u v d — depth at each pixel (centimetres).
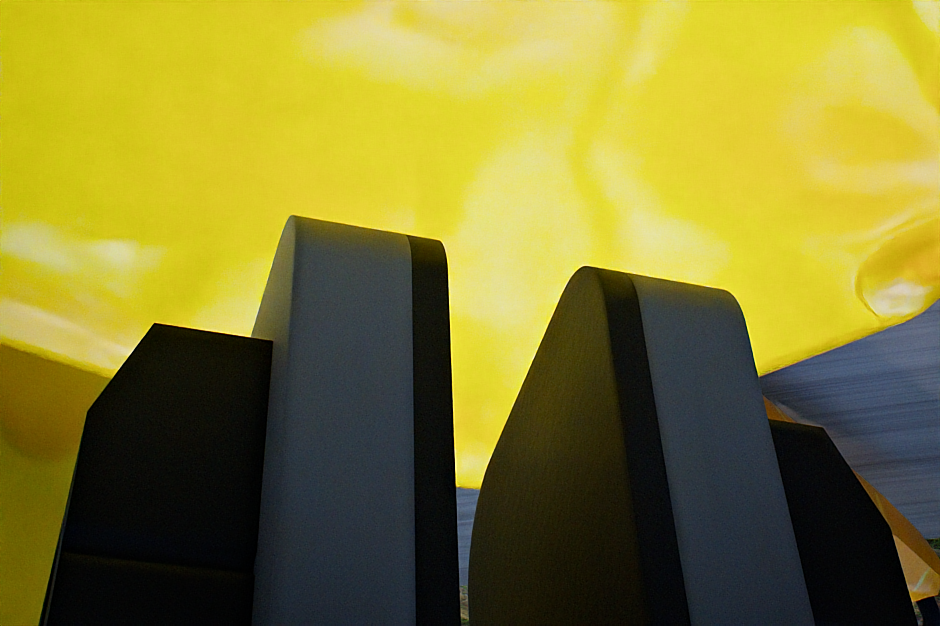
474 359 14.5
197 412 6.7
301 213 12.5
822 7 10.2
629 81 10.9
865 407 39.1
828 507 7.3
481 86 11.0
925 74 10.8
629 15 10.3
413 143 11.7
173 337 7.0
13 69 11.2
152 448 6.5
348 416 6.4
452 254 12.9
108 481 6.4
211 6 10.5
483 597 8.3
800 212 12.2
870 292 13.2
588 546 6.9
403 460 6.3
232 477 6.5
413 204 12.3
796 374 37.9
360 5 10.4
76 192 12.4
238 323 14.1
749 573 6.4
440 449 6.4
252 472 6.6
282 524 5.9
